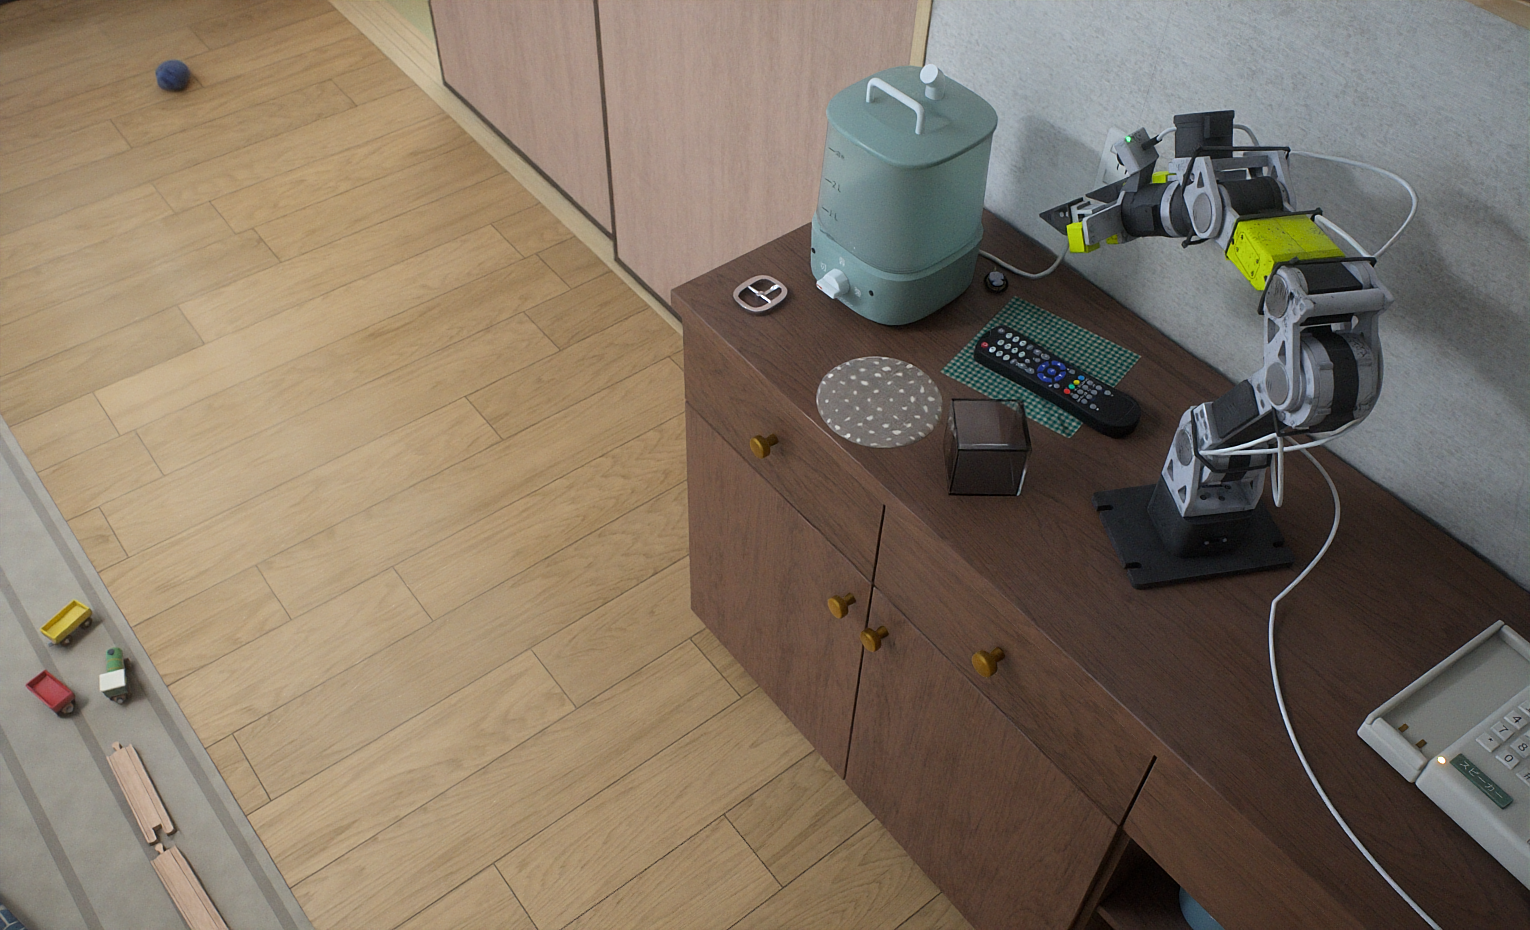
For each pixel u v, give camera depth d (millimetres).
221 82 3370
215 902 1955
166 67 3296
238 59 3441
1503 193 1218
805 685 1935
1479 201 1240
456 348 2746
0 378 2663
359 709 2176
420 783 2090
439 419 2612
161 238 2960
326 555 2384
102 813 2045
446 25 3186
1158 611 1354
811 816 2063
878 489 1472
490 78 3119
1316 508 1450
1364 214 1344
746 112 2222
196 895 1949
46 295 2829
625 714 2177
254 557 2379
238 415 2609
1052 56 1587
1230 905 1303
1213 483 1319
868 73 1912
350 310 2817
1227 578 1384
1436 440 1399
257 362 2707
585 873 1996
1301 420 1127
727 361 1651
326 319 2797
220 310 2808
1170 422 1532
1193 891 1346
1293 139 1371
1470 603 1368
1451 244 1283
